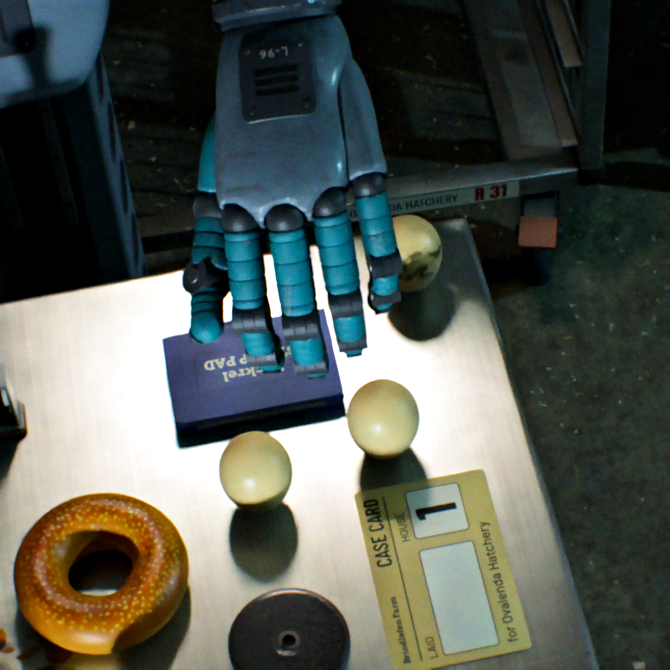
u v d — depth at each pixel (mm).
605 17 2018
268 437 1145
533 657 1108
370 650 1117
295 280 885
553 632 1116
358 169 883
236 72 896
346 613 1132
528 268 2285
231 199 883
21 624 1140
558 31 2105
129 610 1103
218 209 904
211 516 1177
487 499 1172
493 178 2203
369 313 1261
